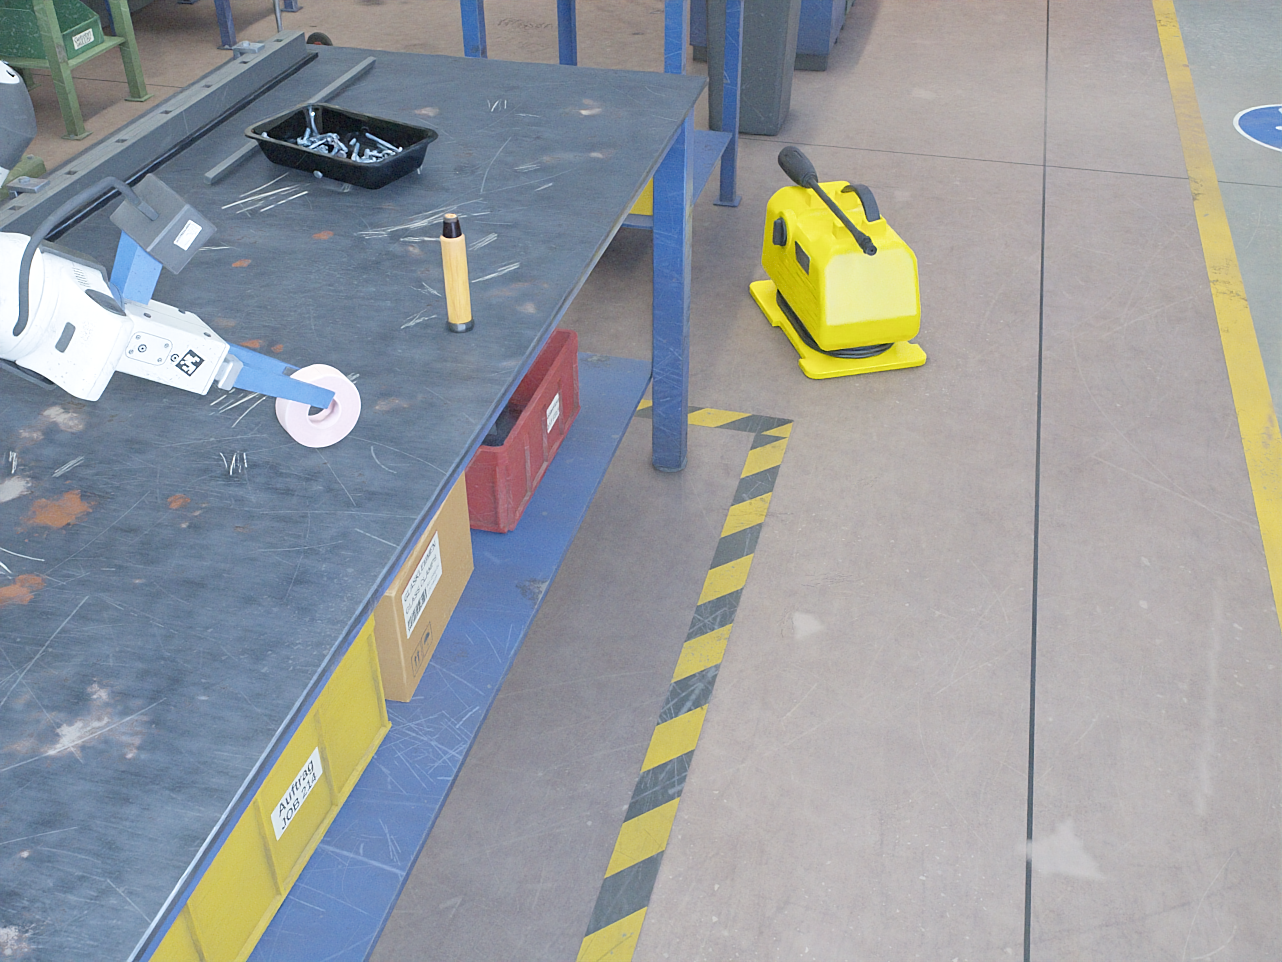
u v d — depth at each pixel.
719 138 3.570
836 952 1.747
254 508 1.248
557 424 2.316
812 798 1.961
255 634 1.103
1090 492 2.591
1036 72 4.647
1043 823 1.922
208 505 1.252
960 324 3.150
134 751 0.997
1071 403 2.859
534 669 2.188
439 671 1.877
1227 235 3.548
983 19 5.166
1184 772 2.001
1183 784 1.981
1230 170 3.916
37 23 4.068
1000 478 2.631
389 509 1.246
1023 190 3.801
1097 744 2.048
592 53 4.836
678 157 2.269
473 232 1.747
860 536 2.479
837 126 4.223
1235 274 3.359
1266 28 5.058
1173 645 2.231
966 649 2.224
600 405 2.455
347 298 1.595
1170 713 2.101
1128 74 4.627
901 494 2.588
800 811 1.941
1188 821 1.924
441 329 1.531
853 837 1.902
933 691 2.143
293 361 1.472
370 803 1.680
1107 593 2.342
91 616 1.122
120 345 0.904
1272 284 3.314
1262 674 2.173
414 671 1.831
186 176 1.905
